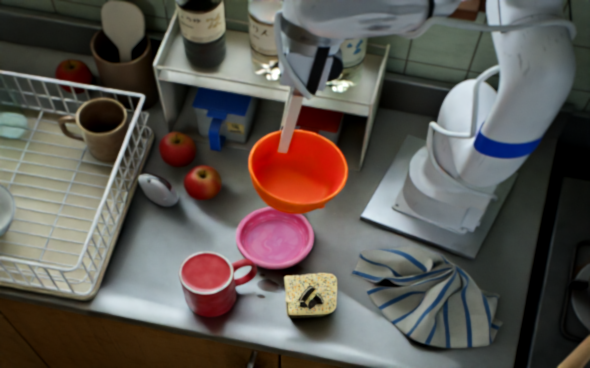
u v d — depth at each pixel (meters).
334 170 1.107
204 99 1.379
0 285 1.368
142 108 1.481
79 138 1.412
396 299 1.356
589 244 1.390
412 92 1.432
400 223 1.393
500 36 0.968
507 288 1.366
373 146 1.464
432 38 1.322
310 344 1.330
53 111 1.462
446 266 1.315
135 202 1.424
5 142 1.463
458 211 1.330
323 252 1.389
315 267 1.380
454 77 1.398
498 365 1.317
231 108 1.373
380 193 1.414
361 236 1.400
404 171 1.430
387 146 1.464
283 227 1.396
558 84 0.943
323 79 0.989
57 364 1.777
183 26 1.235
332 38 0.944
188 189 1.387
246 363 1.471
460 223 1.363
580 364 1.162
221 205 1.422
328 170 1.117
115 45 1.436
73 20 1.458
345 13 0.867
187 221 1.411
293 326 1.342
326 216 1.414
